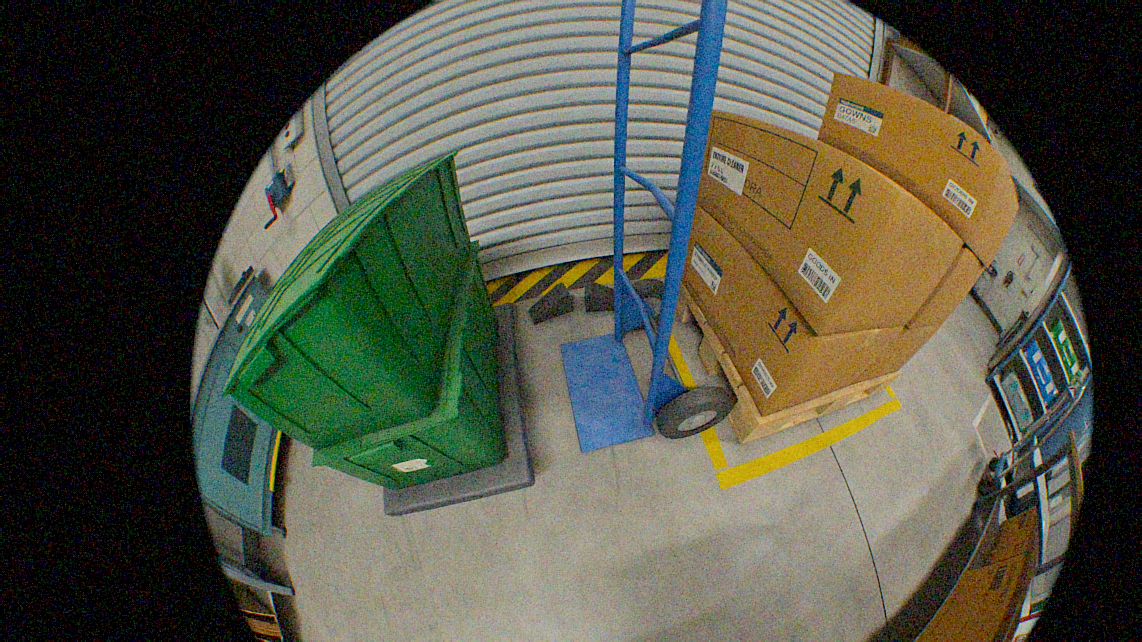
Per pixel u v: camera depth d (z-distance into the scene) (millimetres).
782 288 473
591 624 537
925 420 881
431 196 296
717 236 633
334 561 452
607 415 810
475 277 567
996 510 434
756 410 688
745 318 640
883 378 787
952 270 300
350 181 385
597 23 257
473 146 588
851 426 844
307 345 134
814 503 708
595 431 784
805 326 458
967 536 573
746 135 373
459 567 567
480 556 592
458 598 522
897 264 286
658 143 793
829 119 379
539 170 779
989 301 2058
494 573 575
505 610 529
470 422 408
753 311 601
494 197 810
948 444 821
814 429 832
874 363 650
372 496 614
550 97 520
